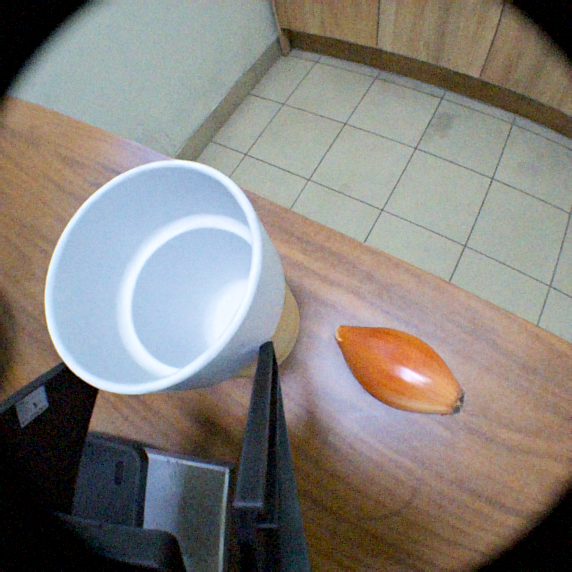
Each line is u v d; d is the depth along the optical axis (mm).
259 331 102
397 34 1012
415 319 193
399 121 1162
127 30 750
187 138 1162
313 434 180
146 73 877
